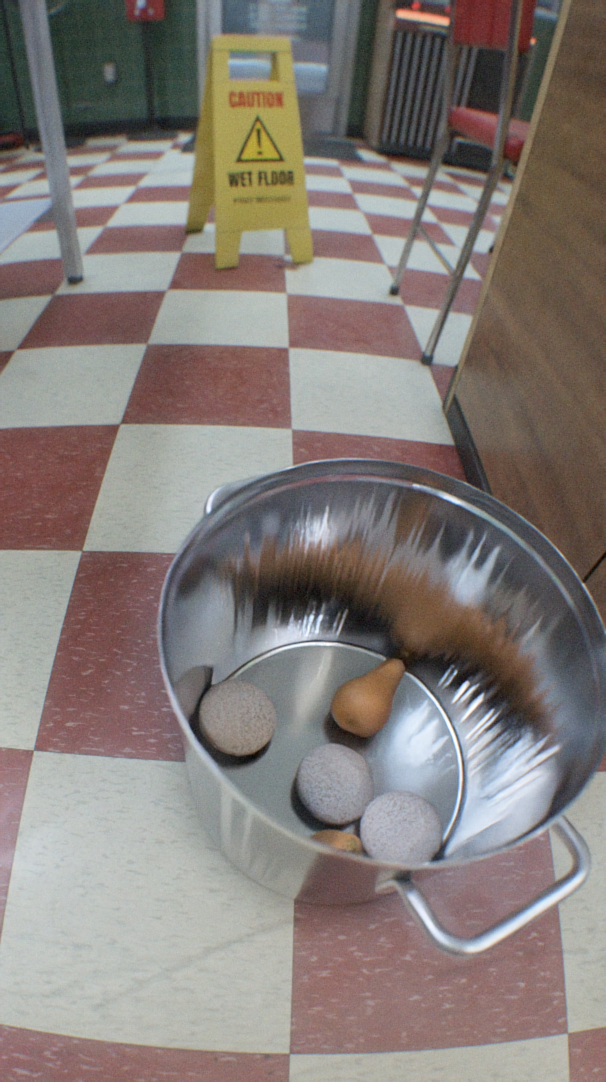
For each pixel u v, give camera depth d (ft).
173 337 3.533
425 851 1.704
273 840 1.133
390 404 3.155
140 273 4.182
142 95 7.947
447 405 3.064
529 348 2.005
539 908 1.015
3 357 3.448
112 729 2.064
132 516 2.615
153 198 5.568
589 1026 1.505
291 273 4.205
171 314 3.730
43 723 2.069
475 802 1.768
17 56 7.026
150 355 3.400
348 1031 1.545
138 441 2.911
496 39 1.774
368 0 6.122
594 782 1.966
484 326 2.440
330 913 1.742
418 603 1.868
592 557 1.664
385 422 3.053
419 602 1.861
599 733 1.090
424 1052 1.502
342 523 1.645
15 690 2.137
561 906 1.728
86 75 7.515
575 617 1.275
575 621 1.276
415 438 2.987
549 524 1.953
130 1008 1.575
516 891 1.764
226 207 3.839
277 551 1.682
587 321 1.558
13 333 3.638
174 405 3.089
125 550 2.505
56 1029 1.527
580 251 1.519
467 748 1.959
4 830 1.856
